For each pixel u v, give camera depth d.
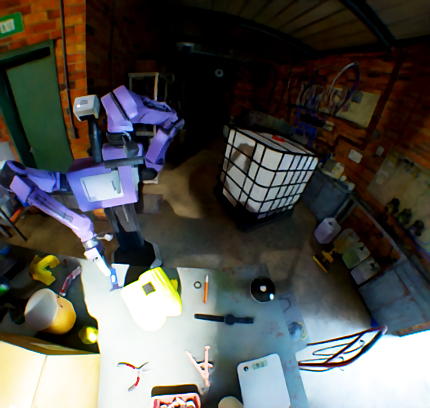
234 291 0.585
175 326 0.438
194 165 3.361
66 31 0.426
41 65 0.564
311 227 2.333
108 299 0.449
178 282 0.579
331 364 0.327
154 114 0.346
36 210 1.441
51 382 0.095
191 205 2.282
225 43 3.227
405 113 0.920
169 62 2.785
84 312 0.376
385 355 0.644
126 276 0.545
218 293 0.569
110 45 0.816
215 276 0.630
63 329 0.275
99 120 1.111
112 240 1.549
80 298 0.409
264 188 1.628
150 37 1.595
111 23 0.665
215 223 2.074
